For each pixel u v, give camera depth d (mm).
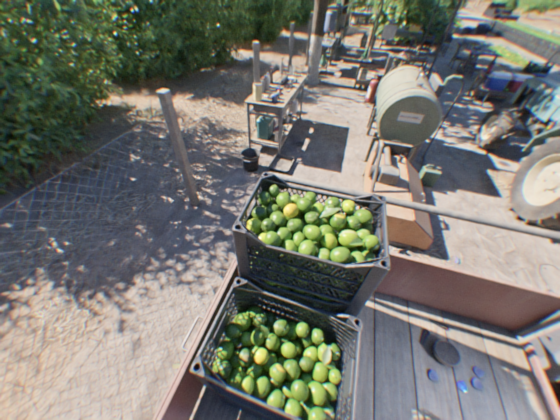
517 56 9611
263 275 990
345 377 889
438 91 3549
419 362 1317
